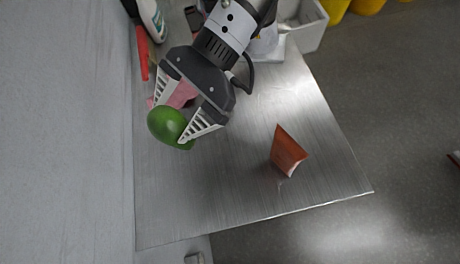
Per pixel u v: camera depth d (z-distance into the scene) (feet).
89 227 1.178
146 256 1.695
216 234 4.215
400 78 5.135
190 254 2.798
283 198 1.572
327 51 5.777
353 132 4.723
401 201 4.029
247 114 1.914
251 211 1.563
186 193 1.684
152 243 1.561
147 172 1.805
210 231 1.543
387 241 3.794
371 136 4.631
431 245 3.686
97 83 1.626
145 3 2.073
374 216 3.984
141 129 1.998
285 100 1.923
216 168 1.738
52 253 0.929
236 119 1.908
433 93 4.861
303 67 2.052
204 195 1.659
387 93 5.013
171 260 2.152
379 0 5.673
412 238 3.764
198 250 3.222
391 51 5.500
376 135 4.626
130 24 2.696
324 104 1.854
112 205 1.430
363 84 5.200
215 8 0.786
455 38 5.408
